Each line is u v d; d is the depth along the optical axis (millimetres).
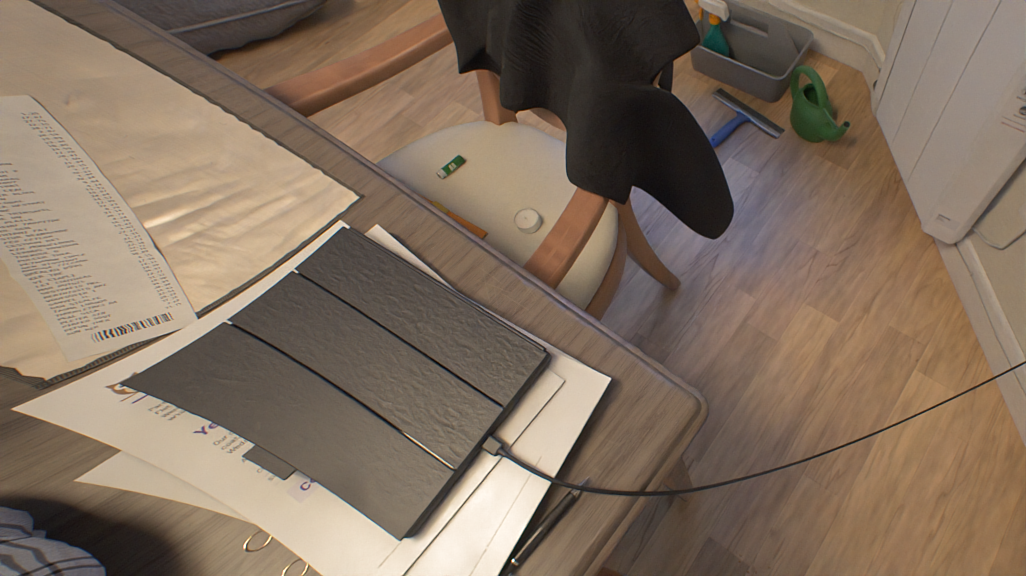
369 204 597
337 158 623
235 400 470
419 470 443
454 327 494
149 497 482
